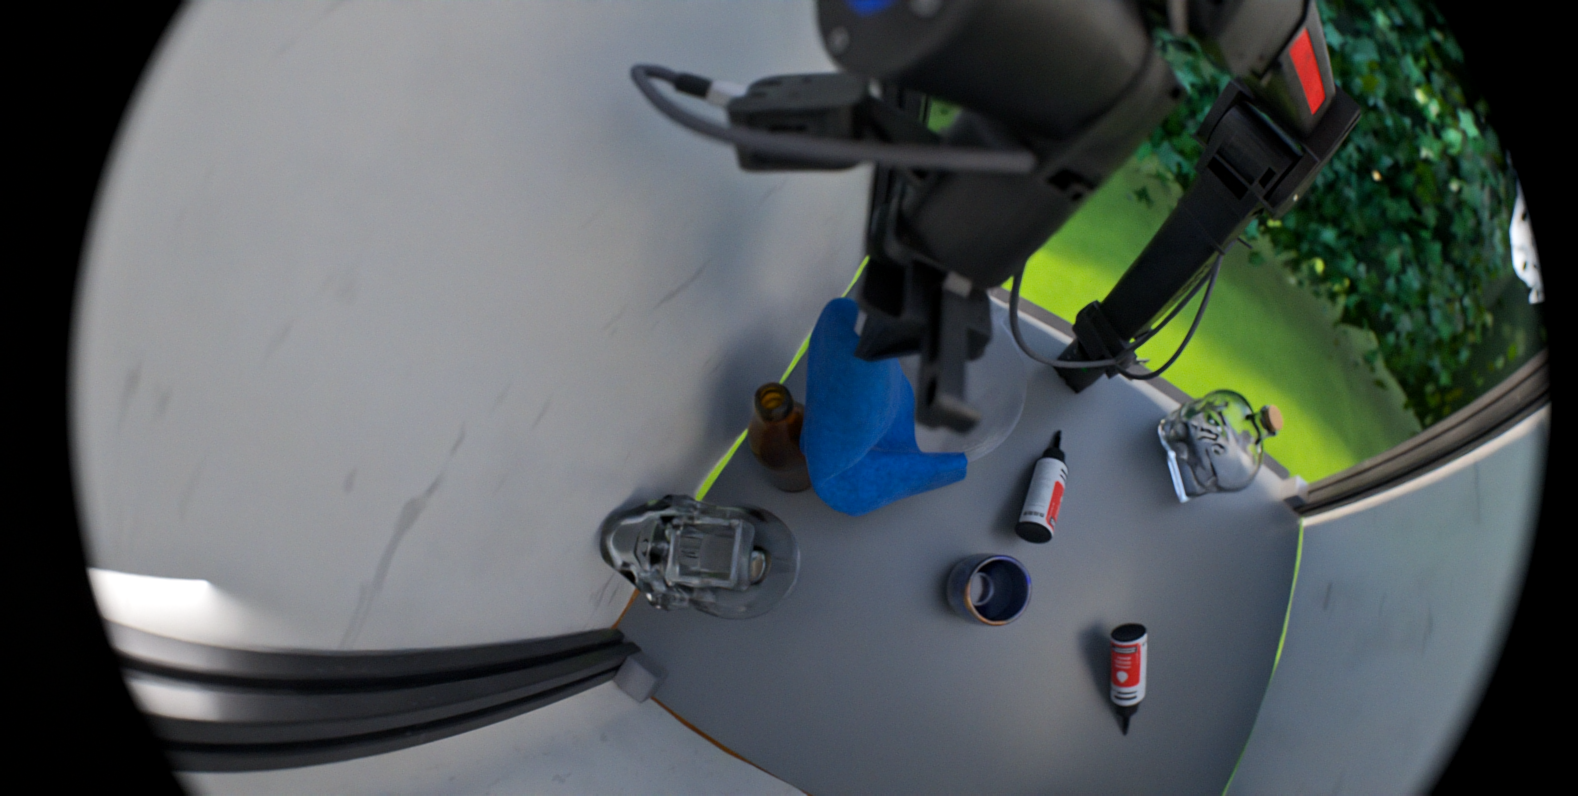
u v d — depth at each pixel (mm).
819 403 283
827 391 274
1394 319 656
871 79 70
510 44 88
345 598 102
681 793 231
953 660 366
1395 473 179
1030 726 324
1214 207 202
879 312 160
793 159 130
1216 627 332
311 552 85
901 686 359
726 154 222
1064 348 511
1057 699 334
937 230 140
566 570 278
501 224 130
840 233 441
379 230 85
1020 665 356
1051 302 1561
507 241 137
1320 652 213
